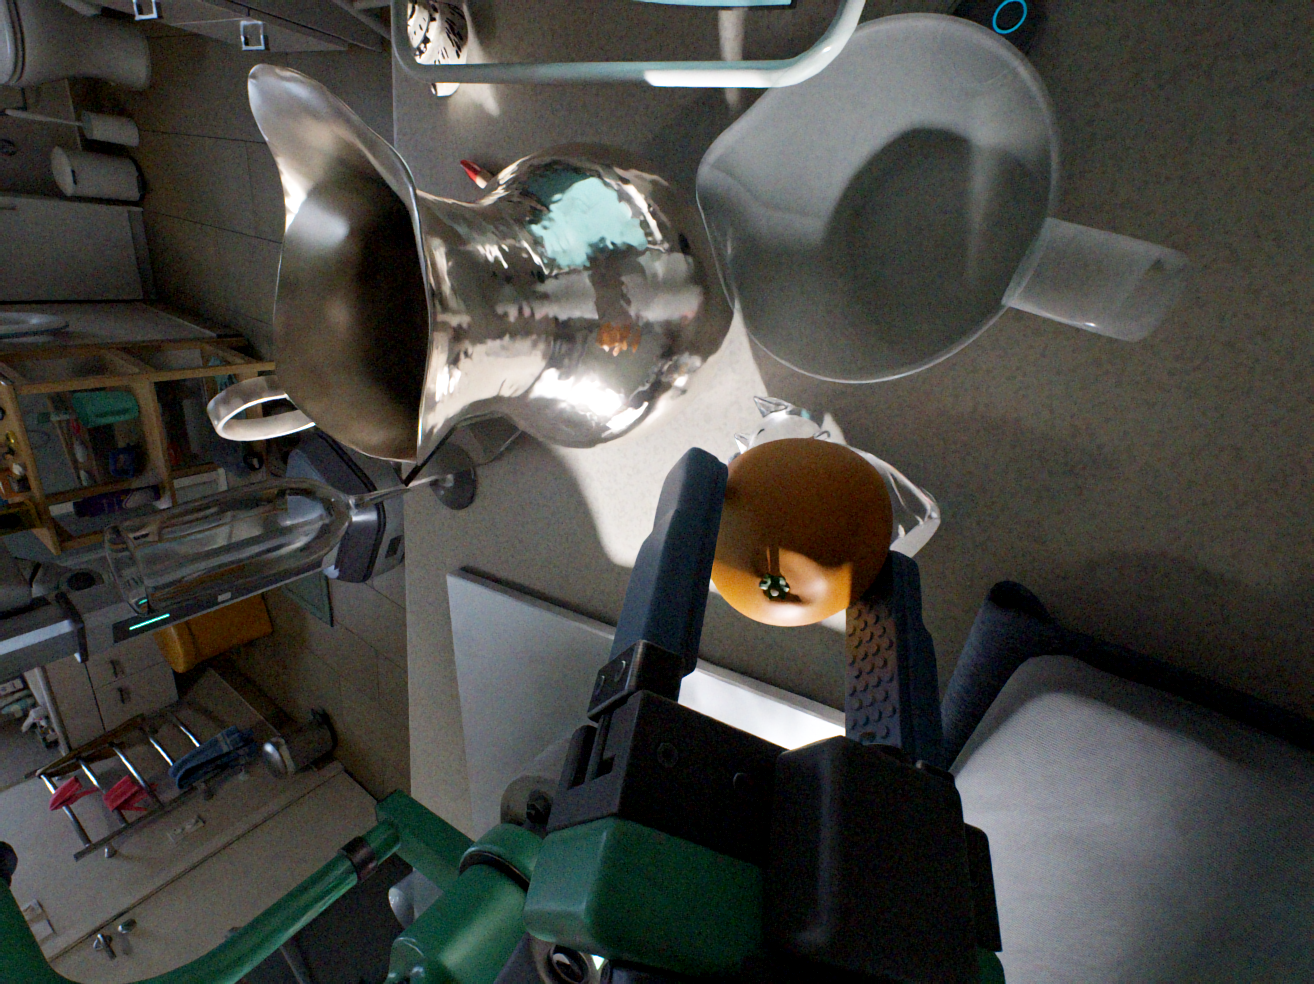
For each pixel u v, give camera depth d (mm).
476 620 501
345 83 1728
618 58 317
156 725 3148
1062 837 237
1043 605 256
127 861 2527
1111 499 249
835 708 349
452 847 464
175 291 2693
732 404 334
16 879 2412
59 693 2819
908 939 81
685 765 99
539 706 484
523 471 442
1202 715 208
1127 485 245
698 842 93
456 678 569
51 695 2795
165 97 2298
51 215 2419
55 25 2006
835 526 139
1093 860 235
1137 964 239
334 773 3029
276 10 1399
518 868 376
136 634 1529
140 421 2029
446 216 197
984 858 115
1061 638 237
